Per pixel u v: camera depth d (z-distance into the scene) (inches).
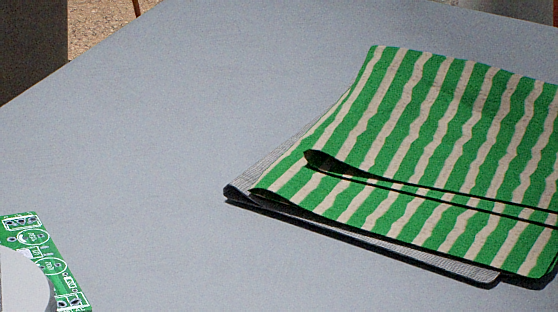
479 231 20.22
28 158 22.13
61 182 21.55
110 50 25.42
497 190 20.92
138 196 21.28
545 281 19.69
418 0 27.65
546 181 21.19
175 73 24.73
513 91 22.92
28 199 21.12
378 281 19.58
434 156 21.73
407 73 23.22
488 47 25.96
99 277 19.48
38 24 76.54
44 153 22.28
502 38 26.30
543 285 19.61
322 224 20.52
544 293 19.45
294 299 19.17
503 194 20.83
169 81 24.46
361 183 21.17
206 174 21.87
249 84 24.45
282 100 23.99
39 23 76.58
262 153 22.46
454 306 19.13
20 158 22.12
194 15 26.78
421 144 22.02
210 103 23.83
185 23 26.47
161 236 20.38
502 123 22.53
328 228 20.44
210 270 19.69
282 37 26.07
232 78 24.63
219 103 23.84
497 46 26.00
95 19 92.57
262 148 22.60
